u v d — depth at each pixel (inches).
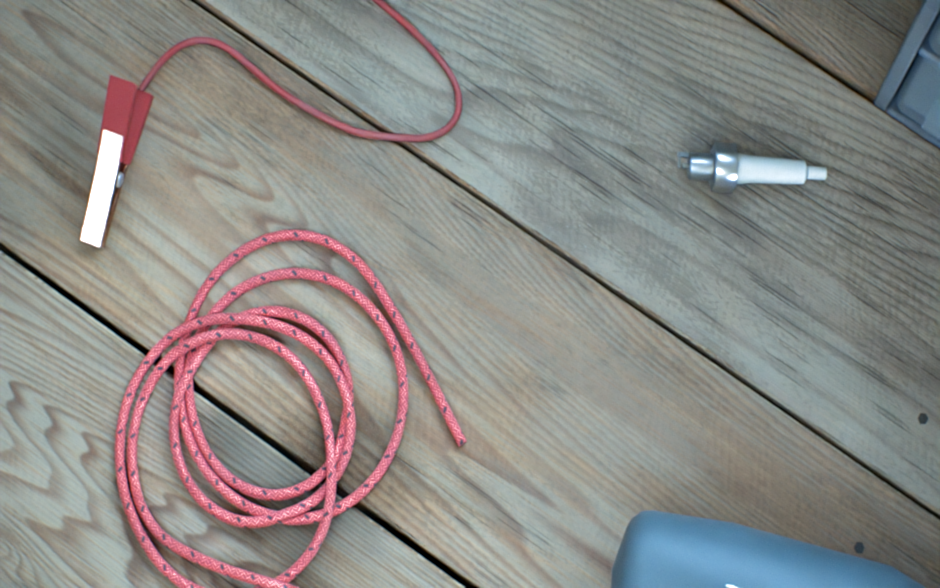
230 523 39.08
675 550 36.80
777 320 40.24
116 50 41.46
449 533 39.26
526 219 40.69
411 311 40.25
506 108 41.21
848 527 39.32
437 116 41.17
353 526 39.28
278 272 40.21
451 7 41.70
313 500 39.09
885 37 41.60
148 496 39.39
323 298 40.31
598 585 39.05
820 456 39.63
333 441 39.32
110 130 39.86
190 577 39.05
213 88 41.29
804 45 41.56
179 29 41.57
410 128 41.11
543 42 41.54
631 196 40.81
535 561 39.15
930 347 40.14
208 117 41.15
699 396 39.89
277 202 40.75
